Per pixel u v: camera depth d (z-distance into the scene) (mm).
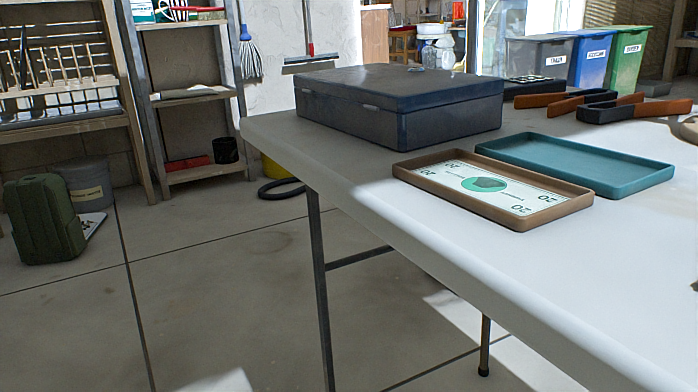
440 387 1234
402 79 697
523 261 351
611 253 355
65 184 1980
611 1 4151
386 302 1589
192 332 1502
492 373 1268
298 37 3001
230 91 2600
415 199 469
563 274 333
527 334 316
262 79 2977
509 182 482
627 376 255
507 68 3729
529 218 388
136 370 1356
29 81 2434
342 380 1276
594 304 299
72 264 1958
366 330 1462
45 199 1865
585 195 420
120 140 2711
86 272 1891
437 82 657
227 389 1270
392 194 484
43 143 2544
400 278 1717
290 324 1511
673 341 265
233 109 2951
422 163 547
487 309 347
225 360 1374
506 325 332
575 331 283
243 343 1439
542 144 595
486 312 349
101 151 2683
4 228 2336
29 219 1897
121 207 2499
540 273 335
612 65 3887
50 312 1649
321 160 600
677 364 249
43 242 1938
